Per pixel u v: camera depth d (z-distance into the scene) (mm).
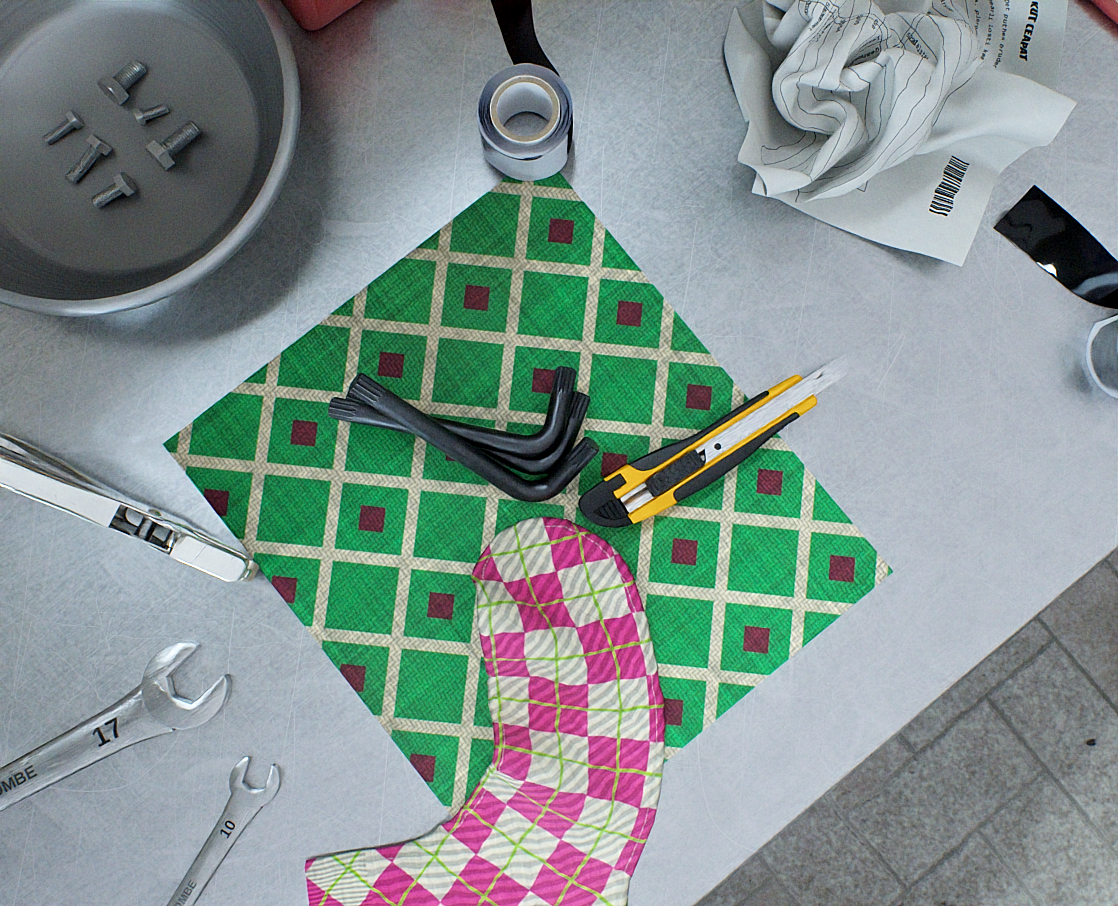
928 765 1266
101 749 430
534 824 427
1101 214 462
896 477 450
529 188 460
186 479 448
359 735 438
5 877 432
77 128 455
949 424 452
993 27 460
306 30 469
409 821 434
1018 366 455
